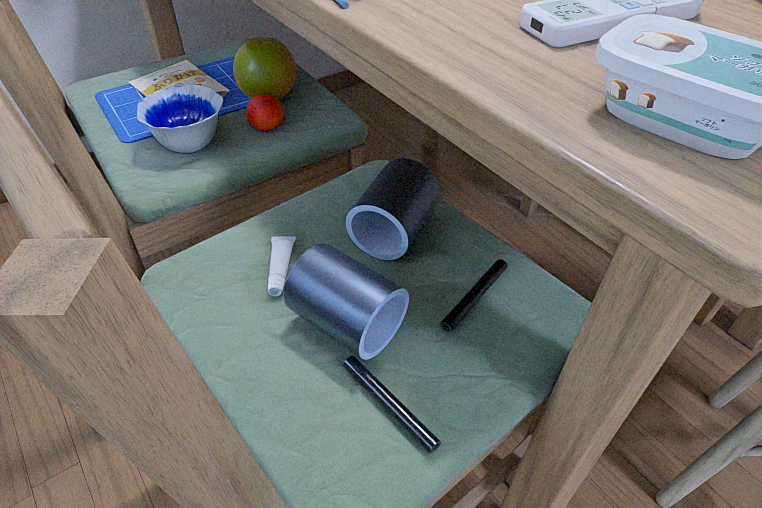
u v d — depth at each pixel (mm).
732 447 730
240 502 254
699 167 345
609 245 420
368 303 506
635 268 384
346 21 503
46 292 137
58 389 163
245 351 560
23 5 1177
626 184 332
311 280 532
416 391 529
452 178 1480
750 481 907
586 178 347
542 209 1392
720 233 302
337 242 675
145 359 168
